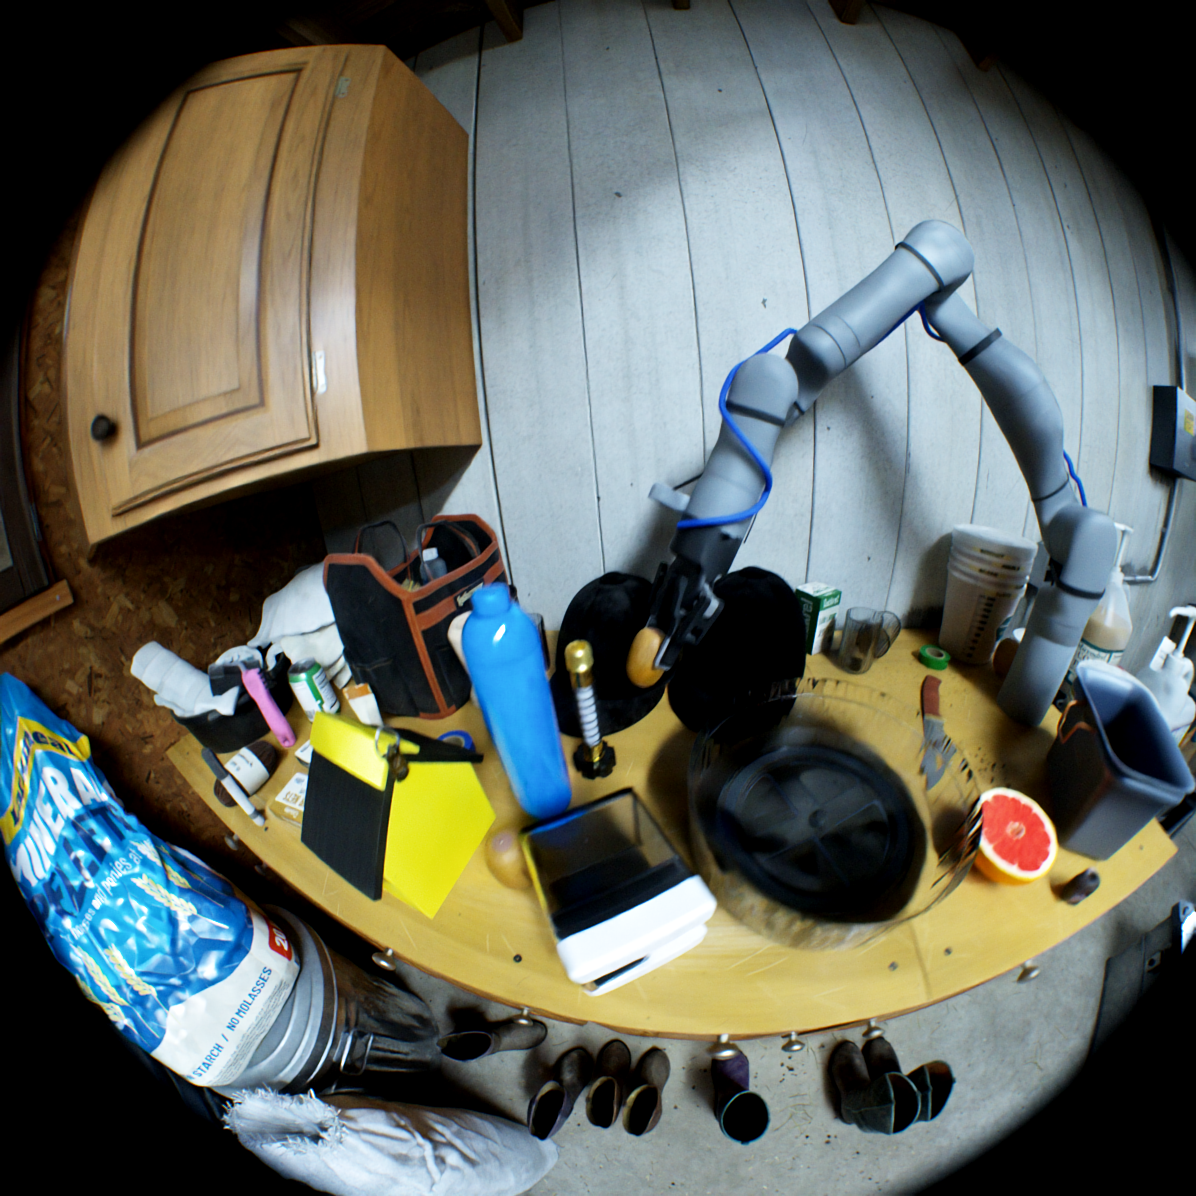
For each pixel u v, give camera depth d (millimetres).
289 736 412
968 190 226
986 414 424
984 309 340
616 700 486
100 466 135
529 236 462
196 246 118
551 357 557
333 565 433
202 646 458
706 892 180
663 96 288
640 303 496
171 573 388
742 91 253
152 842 183
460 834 283
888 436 499
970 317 239
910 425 481
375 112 160
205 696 360
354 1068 188
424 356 438
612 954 145
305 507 743
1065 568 239
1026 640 316
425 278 396
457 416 545
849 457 531
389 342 363
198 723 320
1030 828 159
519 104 314
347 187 207
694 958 197
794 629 462
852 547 591
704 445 579
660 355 528
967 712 373
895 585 599
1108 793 105
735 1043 439
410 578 669
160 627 361
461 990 588
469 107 314
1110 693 174
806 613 580
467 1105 277
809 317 454
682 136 332
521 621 253
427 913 221
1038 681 289
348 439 344
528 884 253
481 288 515
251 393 245
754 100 261
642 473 615
